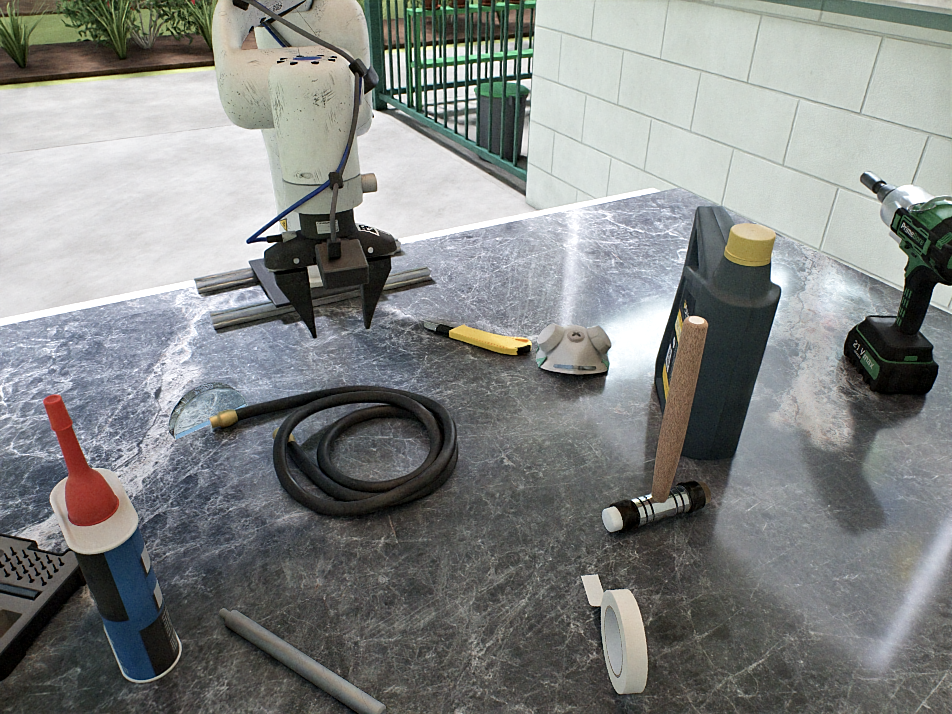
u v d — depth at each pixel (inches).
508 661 25.67
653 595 28.11
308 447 35.23
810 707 24.34
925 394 39.42
